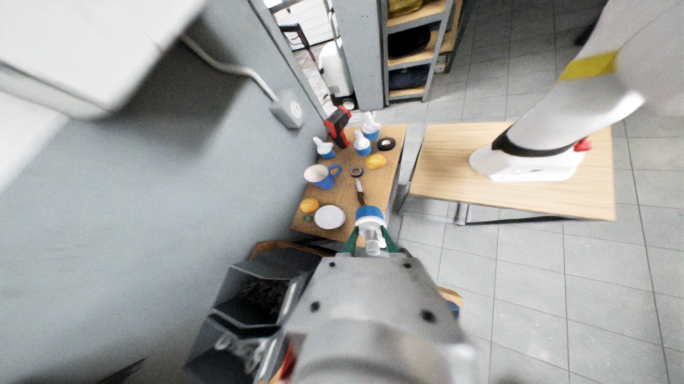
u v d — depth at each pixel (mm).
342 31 1026
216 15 268
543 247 900
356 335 63
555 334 780
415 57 1174
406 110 1547
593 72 196
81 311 209
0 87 133
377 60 1163
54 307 191
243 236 416
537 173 393
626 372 683
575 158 333
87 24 118
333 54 1274
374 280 111
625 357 696
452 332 71
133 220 233
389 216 1178
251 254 454
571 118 240
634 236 806
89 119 185
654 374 660
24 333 177
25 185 161
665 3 145
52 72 111
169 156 253
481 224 784
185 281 314
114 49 130
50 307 188
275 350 268
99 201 203
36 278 177
